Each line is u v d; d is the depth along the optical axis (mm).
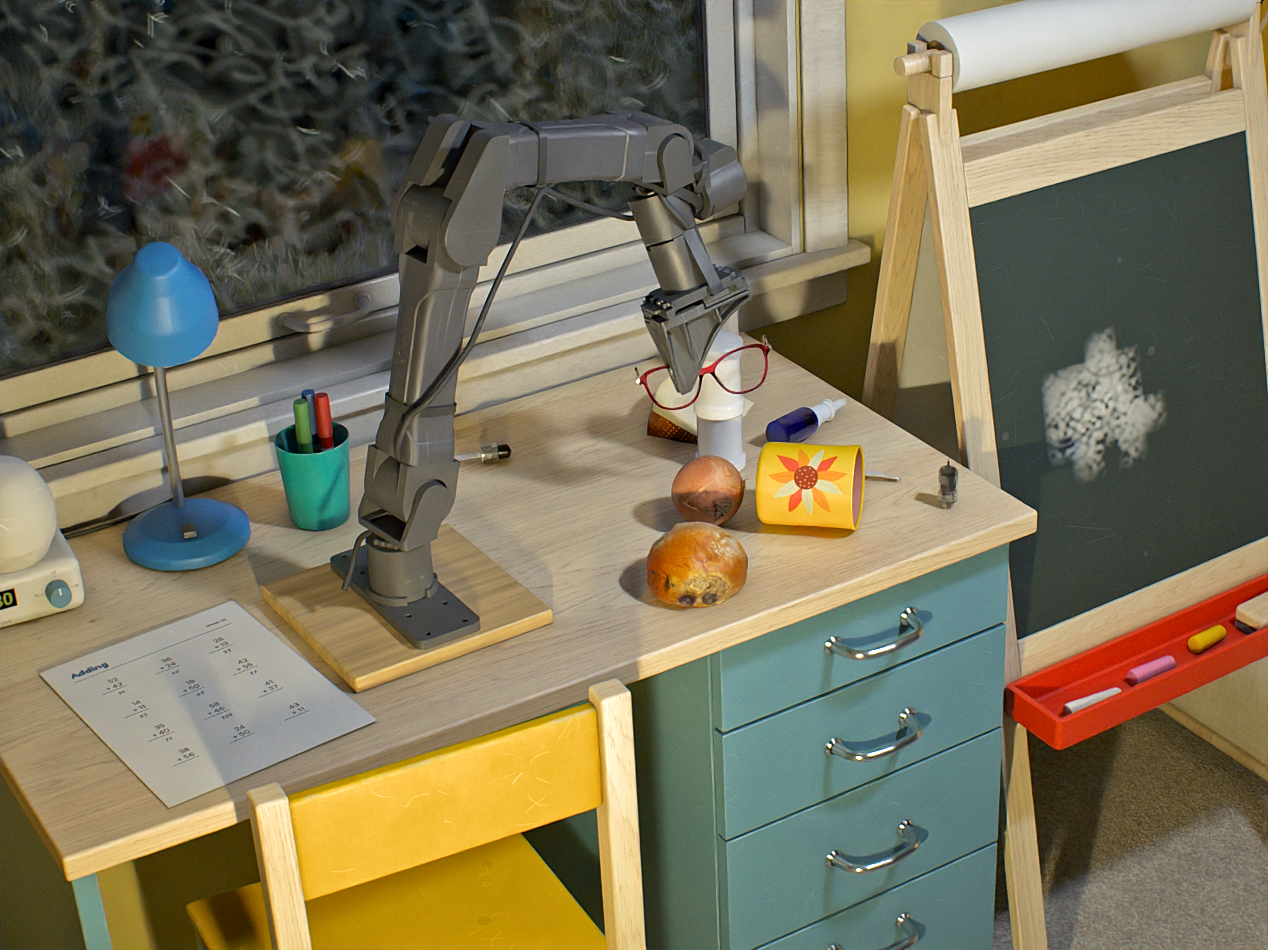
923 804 2534
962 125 2964
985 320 2546
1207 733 3230
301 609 2268
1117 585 2705
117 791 2022
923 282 2649
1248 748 3169
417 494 2212
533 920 2311
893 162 2924
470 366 2642
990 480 2577
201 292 2214
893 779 2493
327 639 2216
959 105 2950
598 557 2374
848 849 2494
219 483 2549
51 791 2023
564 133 2218
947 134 2475
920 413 2772
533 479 2532
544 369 2731
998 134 2582
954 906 2626
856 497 2434
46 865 2069
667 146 2287
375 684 2165
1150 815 3123
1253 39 2679
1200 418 2735
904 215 2563
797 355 2948
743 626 2256
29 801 2010
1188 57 3142
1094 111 2646
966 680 2500
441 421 2216
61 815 1990
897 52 2868
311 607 2271
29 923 2257
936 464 2527
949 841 2580
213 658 2219
